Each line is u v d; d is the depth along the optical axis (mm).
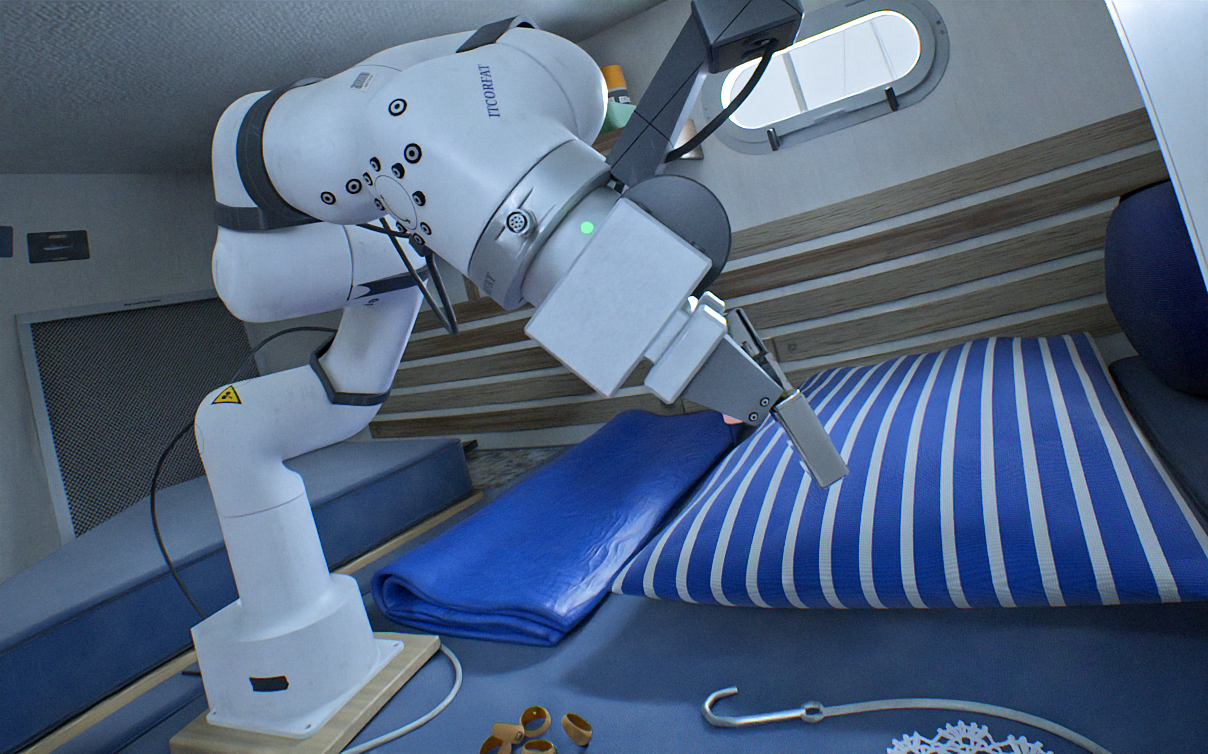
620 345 223
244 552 466
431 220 257
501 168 249
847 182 993
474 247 252
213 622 475
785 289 1041
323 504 766
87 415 1039
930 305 916
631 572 504
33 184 1081
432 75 270
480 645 530
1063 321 817
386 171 261
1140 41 303
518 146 255
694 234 246
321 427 542
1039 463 413
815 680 381
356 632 480
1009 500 387
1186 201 307
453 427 1409
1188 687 287
